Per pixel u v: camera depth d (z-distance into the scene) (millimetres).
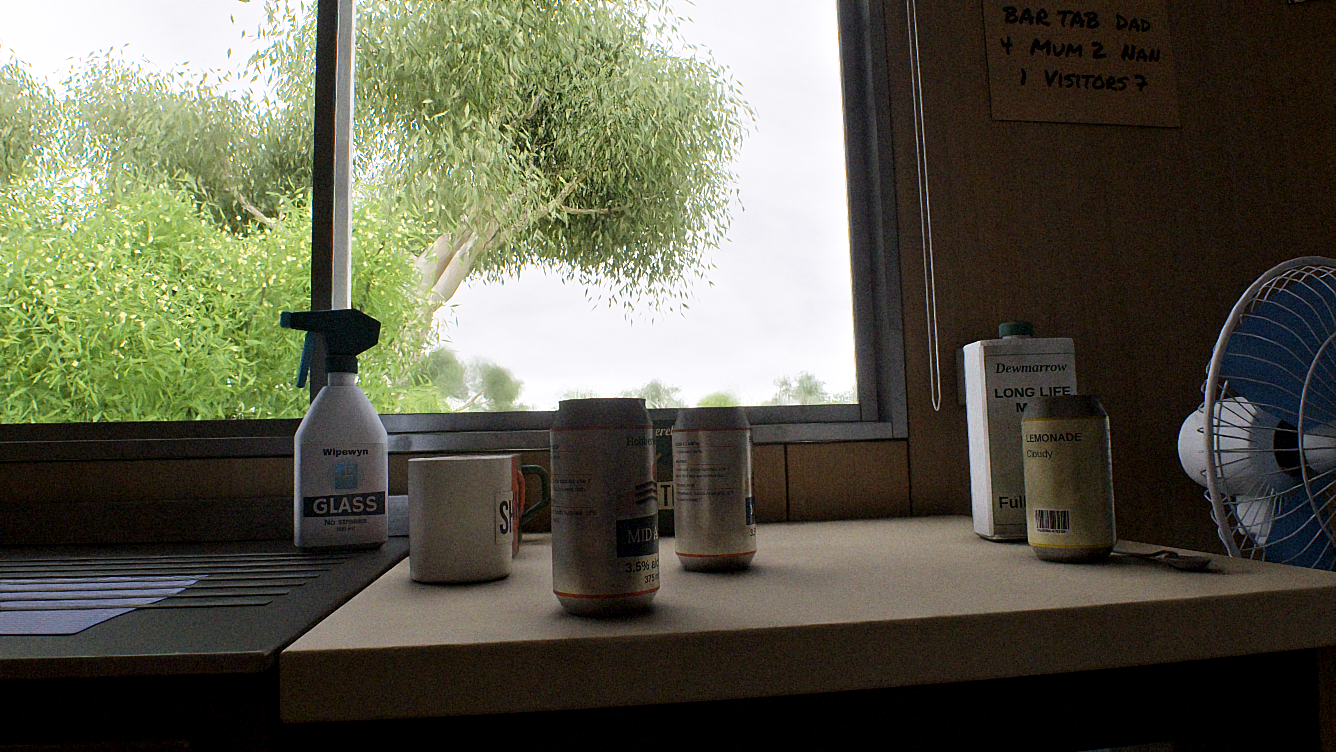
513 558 801
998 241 1182
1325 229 1253
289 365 5401
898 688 526
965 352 867
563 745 498
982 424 824
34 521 981
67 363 4317
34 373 4849
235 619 524
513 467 810
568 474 519
